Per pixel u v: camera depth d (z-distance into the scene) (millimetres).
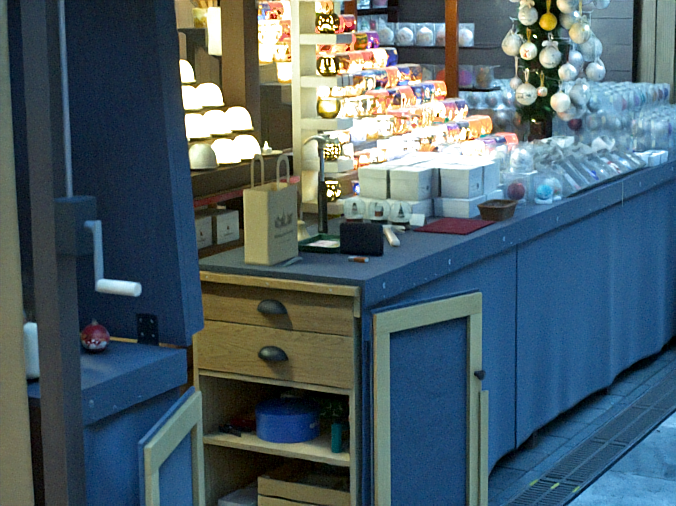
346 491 4505
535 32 7006
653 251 6674
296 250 4658
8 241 3010
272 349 4467
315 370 4421
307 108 5529
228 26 5488
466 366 4584
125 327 3611
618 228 6245
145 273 3537
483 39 8252
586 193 5856
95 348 3489
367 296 4311
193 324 3553
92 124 3493
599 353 6153
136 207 3497
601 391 6373
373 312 4301
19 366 3055
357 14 8343
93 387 3239
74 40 3452
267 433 4606
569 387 5865
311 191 5602
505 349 5300
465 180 5330
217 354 4581
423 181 5329
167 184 3436
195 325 3560
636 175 6352
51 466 3080
